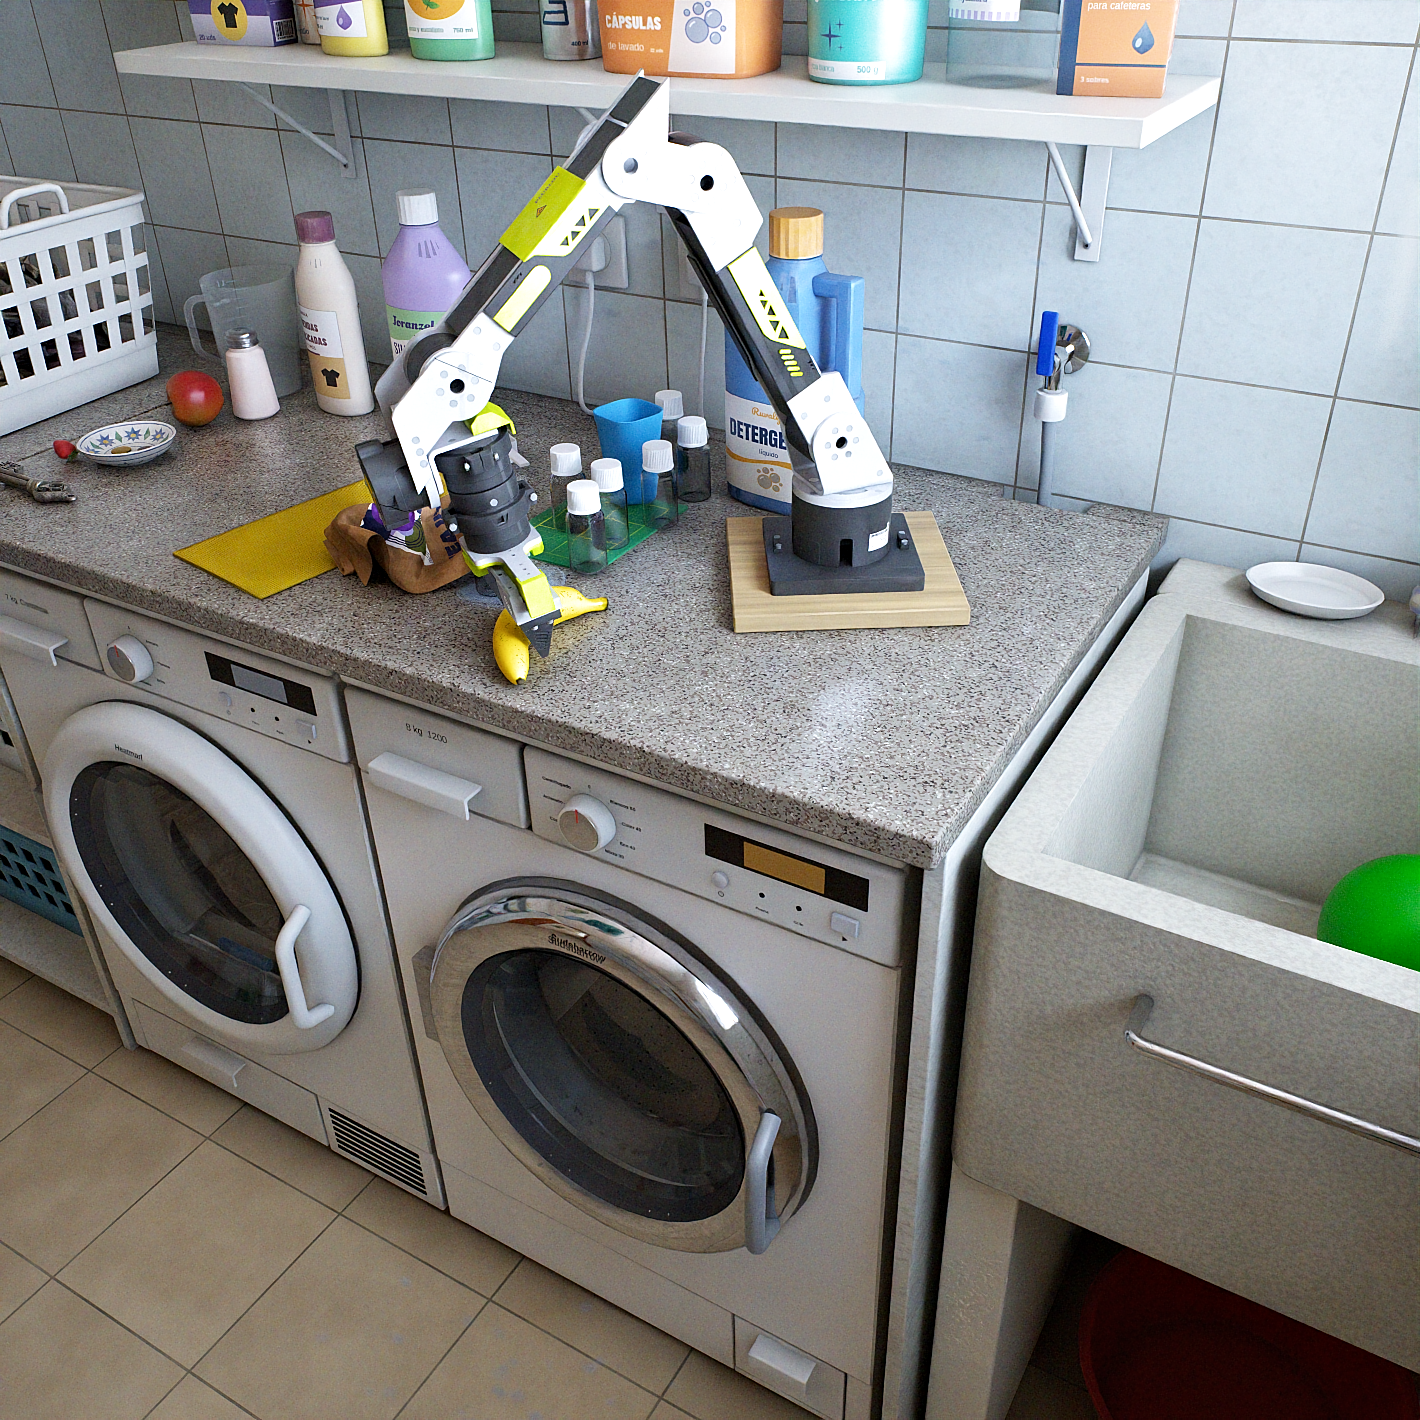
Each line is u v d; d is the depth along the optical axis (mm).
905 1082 1213
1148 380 1353
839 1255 1336
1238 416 1325
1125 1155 1057
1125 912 950
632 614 1255
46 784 1642
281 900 1476
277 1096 1839
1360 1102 920
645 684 1148
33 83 1986
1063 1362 1572
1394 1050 886
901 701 1116
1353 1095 920
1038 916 988
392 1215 1763
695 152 1017
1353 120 1158
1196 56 1196
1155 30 1073
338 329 1657
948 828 976
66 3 1874
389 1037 1597
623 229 1577
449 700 1165
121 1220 1766
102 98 1927
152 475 1567
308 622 1256
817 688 1137
